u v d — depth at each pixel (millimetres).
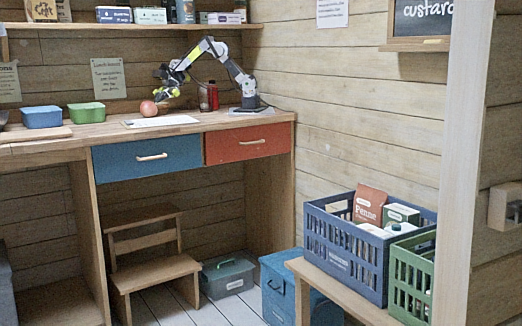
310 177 2245
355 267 1482
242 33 2603
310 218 1661
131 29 2134
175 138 1991
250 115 2209
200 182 2670
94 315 2066
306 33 2102
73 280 2375
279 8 2256
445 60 1504
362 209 1745
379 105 1779
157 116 2245
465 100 650
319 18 2004
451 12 1444
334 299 1484
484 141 646
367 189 1742
